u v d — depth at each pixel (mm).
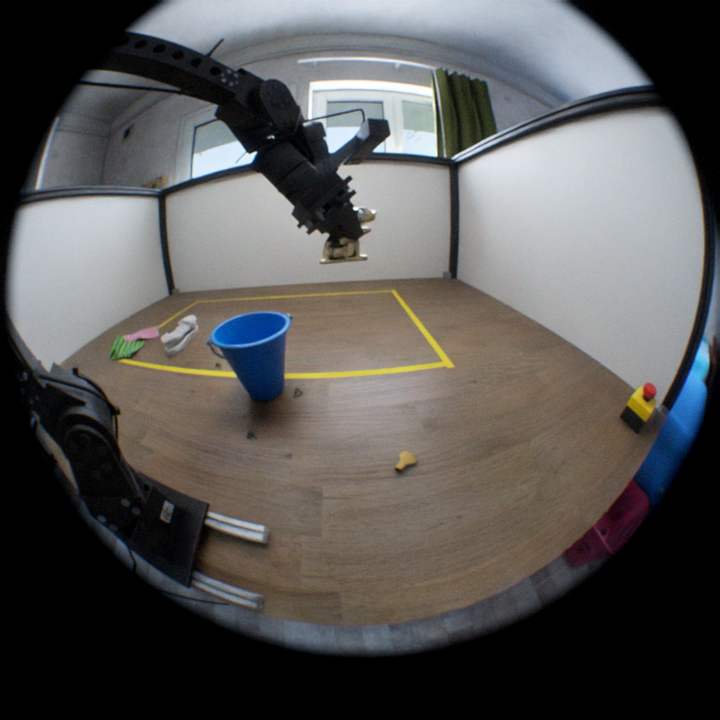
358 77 1009
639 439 101
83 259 402
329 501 190
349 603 56
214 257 1137
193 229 1066
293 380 429
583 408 247
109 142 706
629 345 252
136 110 688
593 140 254
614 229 286
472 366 450
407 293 999
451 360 481
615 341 302
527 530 101
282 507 174
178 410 294
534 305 646
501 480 187
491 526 128
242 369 318
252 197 1062
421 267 1271
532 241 628
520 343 516
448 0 331
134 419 228
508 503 150
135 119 738
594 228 355
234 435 274
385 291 1038
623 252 269
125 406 246
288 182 240
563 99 928
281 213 1109
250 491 186
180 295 1107
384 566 105
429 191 1139
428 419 321
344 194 271
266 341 309
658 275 162
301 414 339
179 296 1085
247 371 321
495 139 655
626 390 222
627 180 197
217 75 114
